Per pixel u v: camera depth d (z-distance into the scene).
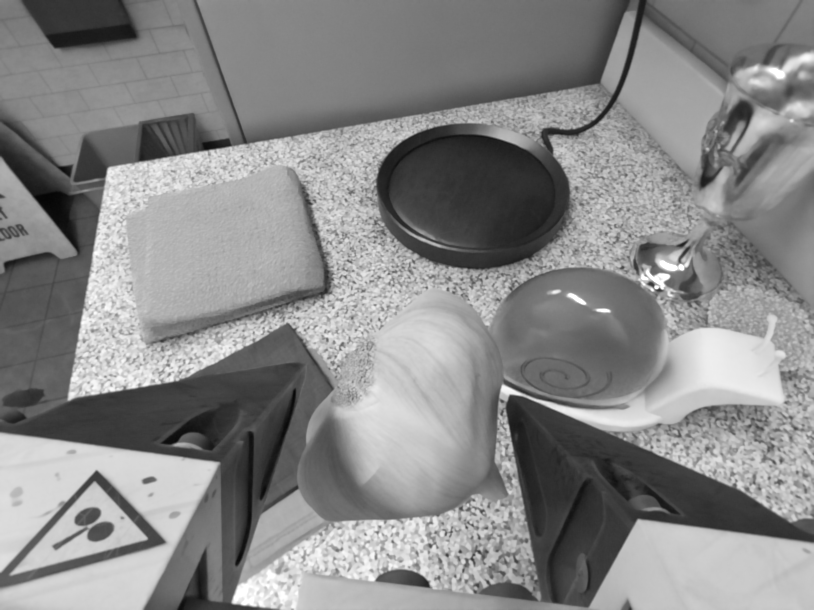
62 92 1.519
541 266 0.394
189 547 0.053
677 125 0.454
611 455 0.091
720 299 0.339
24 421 0.066
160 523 0.051
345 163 0.477
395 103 0.530
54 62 1.445
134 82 1.551
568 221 0.424
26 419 0.066
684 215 0.426
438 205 0.416
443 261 0.392
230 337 0.358
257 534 0.274
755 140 0.261
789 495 0.285
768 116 0.245
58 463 0.056
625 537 0.065
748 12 0.381
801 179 0.273
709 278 0.371
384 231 0.421
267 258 0.374
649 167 0.465
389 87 0.512
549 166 0.442
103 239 0.421
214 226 0.400
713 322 0.331
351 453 0.108
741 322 0.326
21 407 1.284
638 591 0.060
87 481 0.054
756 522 0.071
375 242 0.413
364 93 0.510
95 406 0.075
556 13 0.493
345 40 0.459
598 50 0.543
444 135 0.475
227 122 0.498
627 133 0.498
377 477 0.103
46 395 1.303
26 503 0.051
